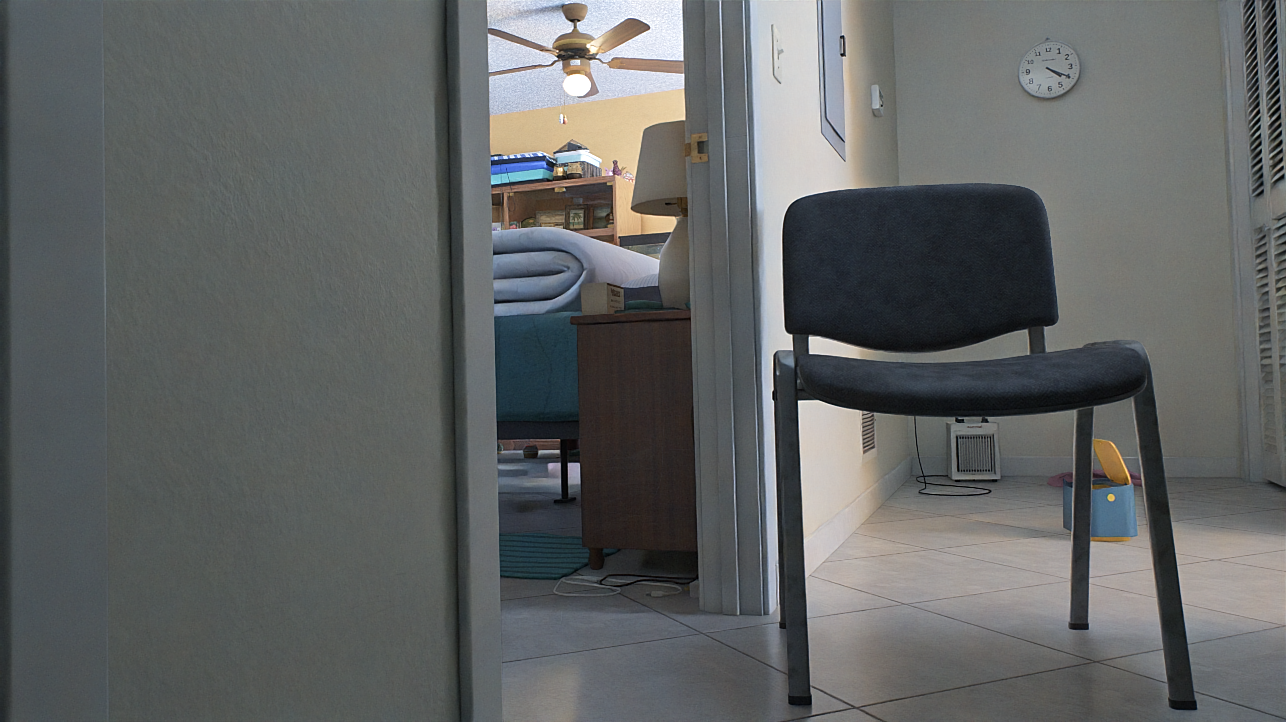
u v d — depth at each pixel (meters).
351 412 0.740
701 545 1.921
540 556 2.554
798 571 1.395
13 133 0.483
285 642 0.665
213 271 0.618
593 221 6.786
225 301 0.626
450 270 0.878
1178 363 4.069
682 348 2.295
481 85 0.915
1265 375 3.739
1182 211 4.077
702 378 1.922
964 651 1.594
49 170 0.500
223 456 0.620
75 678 0.503
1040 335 1.745
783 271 1.808
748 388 1.888
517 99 6.992
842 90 2.955
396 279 0.801
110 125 0.551
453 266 0.875
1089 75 4.217
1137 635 1.664
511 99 6.988
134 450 0.558
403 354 0.806
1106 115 4.189
